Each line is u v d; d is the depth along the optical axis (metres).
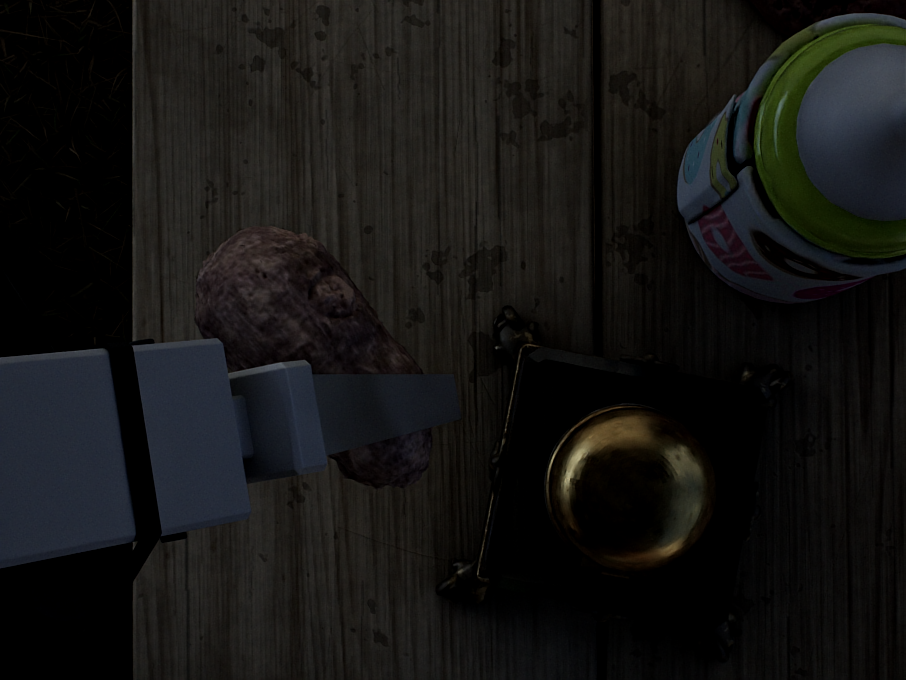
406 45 0.738
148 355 0.462
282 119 0.737
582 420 0.672
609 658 0.731
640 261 0.736
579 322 0.734
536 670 0.730
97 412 0.446
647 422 0.646
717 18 0.739
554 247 0.735
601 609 0.680
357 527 0.732
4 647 1.234
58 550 0.431
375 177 0.736
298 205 0.736
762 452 0.733
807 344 0.734
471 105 0.737
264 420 0.485
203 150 0.737
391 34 0.738
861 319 0.735
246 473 0.489
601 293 0.737
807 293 0.679
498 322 0.733
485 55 0.738
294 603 0.731
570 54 0.738
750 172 0.592
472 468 0.733
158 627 0.731
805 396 0.734
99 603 0.461
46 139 1.490
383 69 0.738
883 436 0.733
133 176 0.738
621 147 0.737
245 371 0.489
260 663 0.730
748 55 0.738
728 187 0.614
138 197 0.737
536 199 0.736
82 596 0.457
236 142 0.737
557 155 0.737
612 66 0.738
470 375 0.734
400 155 0.737
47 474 0.431
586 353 0.734
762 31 0.739
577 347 0.734
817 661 0.730
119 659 0.958
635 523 0.640
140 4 0.739
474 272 0.735
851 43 0.572
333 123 0.737
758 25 0.739
